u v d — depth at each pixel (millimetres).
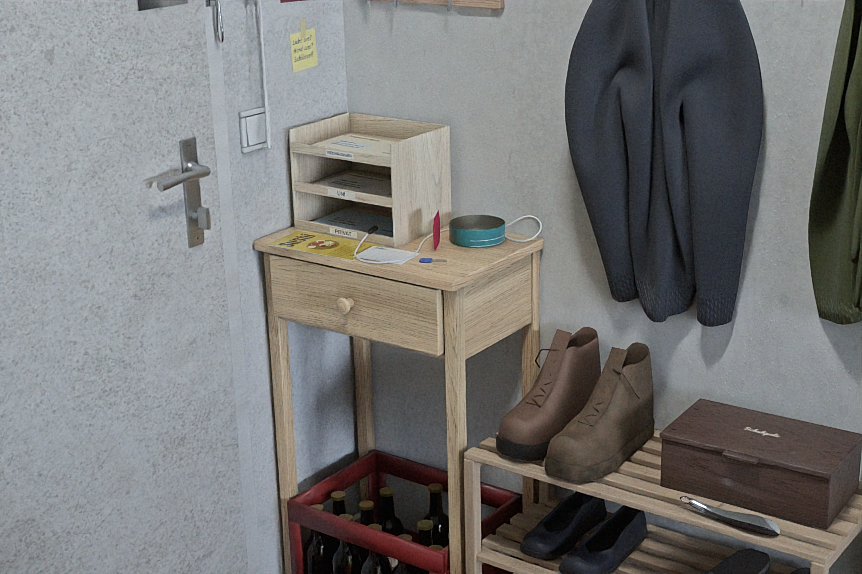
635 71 2363
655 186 2418
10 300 2230
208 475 2696
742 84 2294
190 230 2529
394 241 2640
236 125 2627
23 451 2306
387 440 3100
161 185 2386
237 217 2674
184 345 2578
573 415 2599
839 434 2349
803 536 2238
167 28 2405
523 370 2766
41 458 2341
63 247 2300
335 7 2804
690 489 2377
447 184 2750
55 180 2262
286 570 2967
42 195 2246
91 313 2376
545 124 2612
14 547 2327
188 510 2666
